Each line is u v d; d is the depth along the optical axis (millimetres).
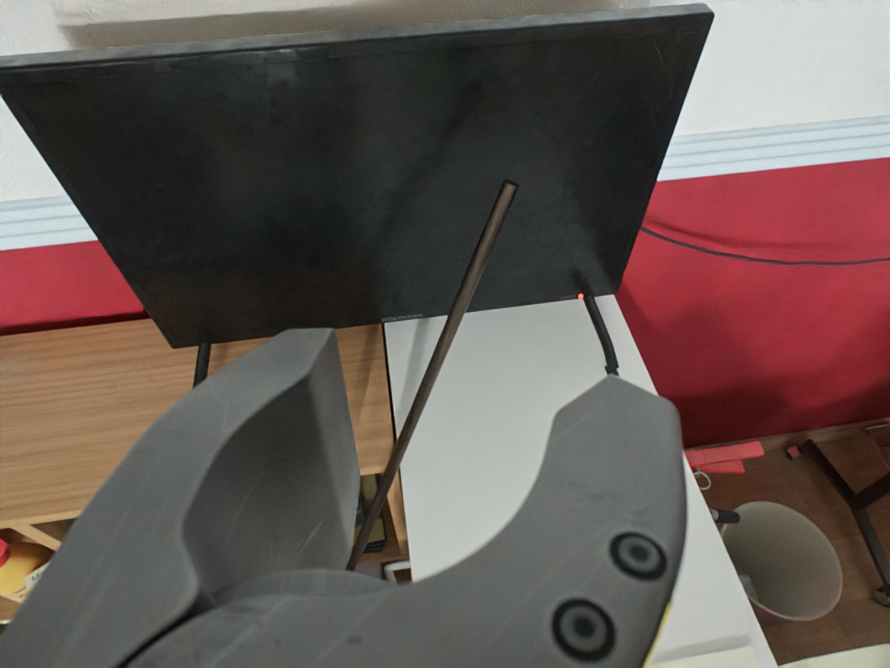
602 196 552
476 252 457
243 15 480
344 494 156
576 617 72
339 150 466
